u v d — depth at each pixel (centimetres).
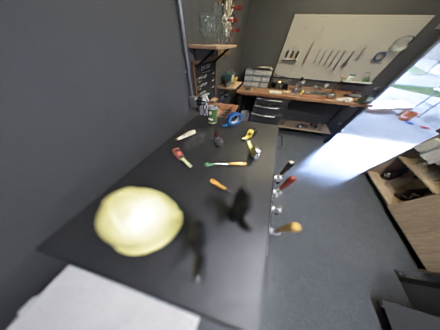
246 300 32.4
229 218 46.7
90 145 52.3
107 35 45.8
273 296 98.5
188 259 38.1
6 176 35.8
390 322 84.5
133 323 39.7
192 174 62.0
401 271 111.5
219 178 60.7
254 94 208.6
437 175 134.7
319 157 221.3
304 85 226.0
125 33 50.6
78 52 40.6
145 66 62.9
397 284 105.6
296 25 171.9
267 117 237.4
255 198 53.6
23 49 31.8
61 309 41.3
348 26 162.1
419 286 96.7
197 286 34.0
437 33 151.6
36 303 42.0
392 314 84.9
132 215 32.0
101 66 47.1
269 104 217.2
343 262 115.2
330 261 115.5
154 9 57.9
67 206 51.9
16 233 41.2
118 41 49.4
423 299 93.1
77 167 50.7
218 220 46.6
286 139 259.4
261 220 47.0
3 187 35.9
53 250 38.7
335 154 228.7
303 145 245.9
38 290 52.3
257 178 61.5
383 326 89.5
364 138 271.4
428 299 91.1
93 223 44.5
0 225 37.7
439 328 67.7
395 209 140.3
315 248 122.5
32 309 41.1
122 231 30.6
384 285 104.9
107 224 31.2
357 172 197.8
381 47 169.1
